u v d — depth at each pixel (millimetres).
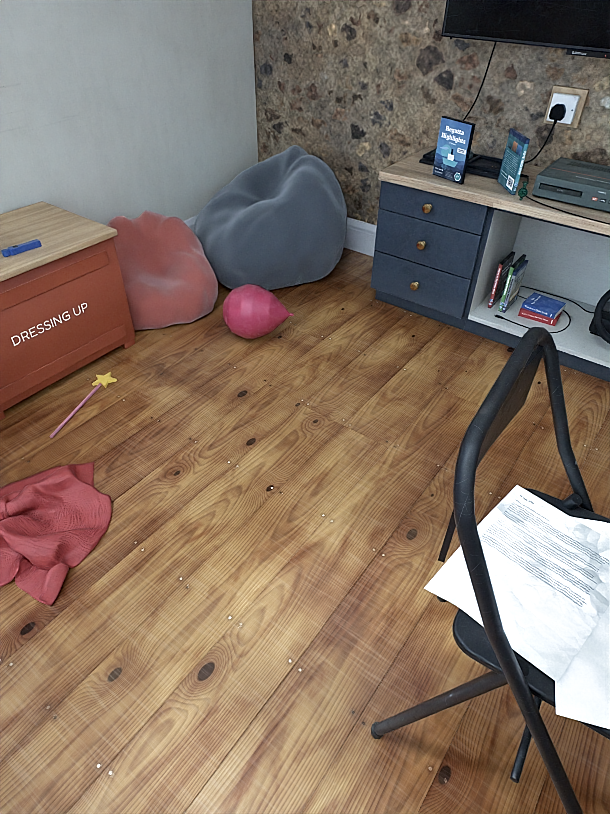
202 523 1458
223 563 1365
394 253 2142
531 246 2205
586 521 913
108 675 1154
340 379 1947
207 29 2318
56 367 1838
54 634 1220
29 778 1010
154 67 2189
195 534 1430
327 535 1434
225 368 1987
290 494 1539
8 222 1823
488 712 1109
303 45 2394
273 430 1739
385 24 2151
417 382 1940
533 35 1764
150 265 2234
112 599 1286
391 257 2160
